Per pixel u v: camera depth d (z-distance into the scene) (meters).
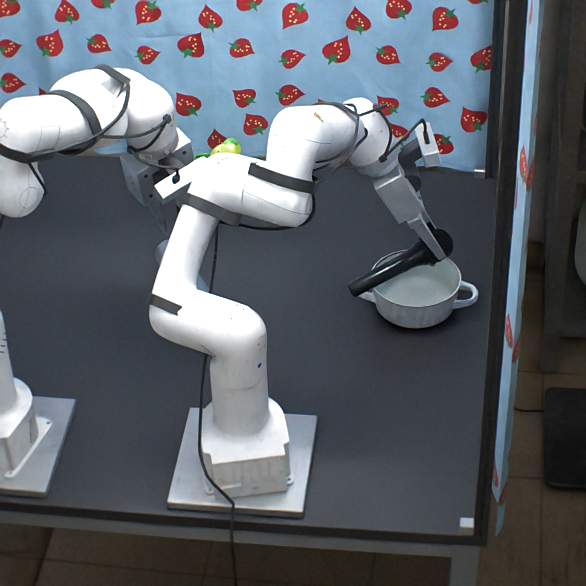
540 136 3.483
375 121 2.233
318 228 2.658
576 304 3.353
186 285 2.062
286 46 2.680
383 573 2.918
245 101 2.769
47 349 2.412
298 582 2.905
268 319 2.460
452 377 2.333
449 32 2.634
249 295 2.511
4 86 2.808
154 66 2.737
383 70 2.686
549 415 3.230
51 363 2.385
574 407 3.248
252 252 2.607
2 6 2.710
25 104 1.981
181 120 2.813
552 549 2.951
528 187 1.721
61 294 2.526
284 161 2.026
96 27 2.710
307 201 2.045
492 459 1.972
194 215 2.070
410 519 2.095
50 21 2.707
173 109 2.157
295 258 2.589
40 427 2.237
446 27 2.630
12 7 2.712
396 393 2.307
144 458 2.208
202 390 2.097
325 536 2.116
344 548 2.126
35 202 2.025
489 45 2.638
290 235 2.643
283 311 2.475
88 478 2.177
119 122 2.078
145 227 2.674
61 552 2.982
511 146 1.685
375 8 2.621
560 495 3.070
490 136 2.709
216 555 2.968
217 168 2.075
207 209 2.070
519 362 3.408
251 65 2.729
